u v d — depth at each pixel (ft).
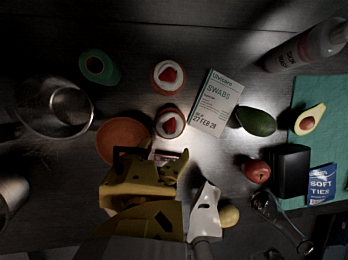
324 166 1.241
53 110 0.856
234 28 0.881
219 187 1.155
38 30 0.756
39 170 0.934
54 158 0.928
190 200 1.149
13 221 0.995
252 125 0.834
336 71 1.043
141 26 0.813
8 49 0.759
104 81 0.721
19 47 0.763
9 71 0.783
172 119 0.742
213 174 1.118
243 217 1.268
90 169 0.977
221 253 5.521
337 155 1.230
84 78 0.839
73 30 0.776
